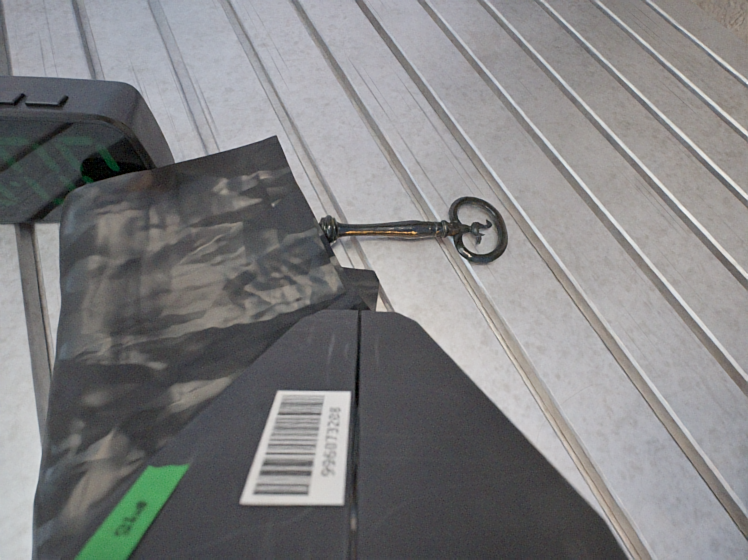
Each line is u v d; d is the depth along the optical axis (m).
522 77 0.311
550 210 0.254
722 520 0.181
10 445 0.170
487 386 0.199
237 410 0.065
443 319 0.213
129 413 0.165
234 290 0.203
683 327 0.224
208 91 0.275
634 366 0.213
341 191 0.246
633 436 0.194
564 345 0.213
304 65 0.295
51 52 0.278
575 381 0.204
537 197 0.258
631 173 0.275
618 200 0.263
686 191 0.272
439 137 0.274
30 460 0.168
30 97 0.164
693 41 0.360
